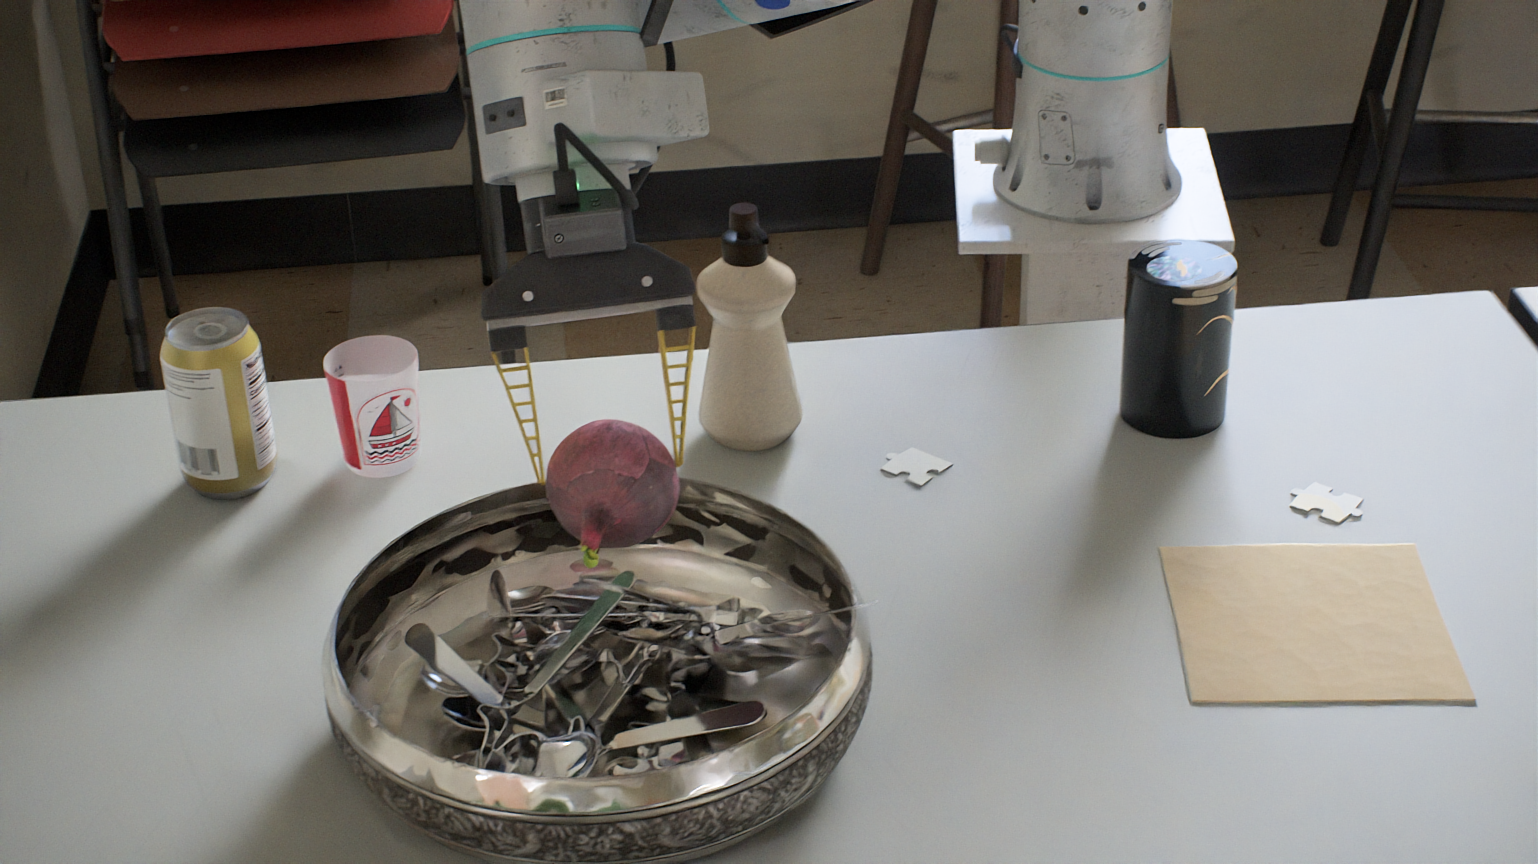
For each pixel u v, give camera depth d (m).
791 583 1.507
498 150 1.311
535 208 1.324
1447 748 1.391
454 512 1.495
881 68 3.538
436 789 1.283
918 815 1.352
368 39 2.822
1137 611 1.514
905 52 3.319
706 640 1.420
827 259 3.565
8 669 1.493
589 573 1.548
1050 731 1.413
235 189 3.527
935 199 3.654
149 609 1.544
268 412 1.646
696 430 1.717
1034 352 1.801
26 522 1.636
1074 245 1.962
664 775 1.267
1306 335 1.813
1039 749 1.399
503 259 2.996
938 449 1.686
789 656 1.415
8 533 1.625
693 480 1.511
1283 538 1.580
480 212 3.417
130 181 3.503
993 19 3.518
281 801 1.377
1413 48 3.093
